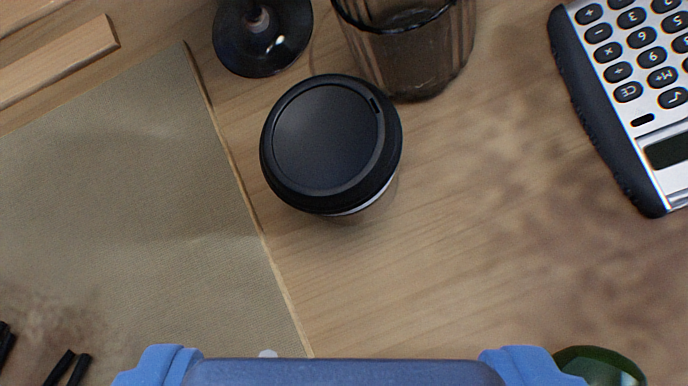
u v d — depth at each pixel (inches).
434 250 16.78
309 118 13.66
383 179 13.41
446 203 16.82
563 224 16.04
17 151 19.93
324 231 17.61
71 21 20.48
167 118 18.67
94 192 19.07
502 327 16.17
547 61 16.54
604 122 15.44
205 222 18.02
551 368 5.07
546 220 16.15
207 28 19.18
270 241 18.00
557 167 16.21
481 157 16.71
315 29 18.27
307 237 17.72
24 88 20.24
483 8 17.09
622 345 15.46
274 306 17.24
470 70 17.01
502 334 16.15
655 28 15.46
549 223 16.13
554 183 16.19
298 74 18.27
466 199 16.70
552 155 16.27
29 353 19.11
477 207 16.61
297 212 17.87
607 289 15.65
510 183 16.46
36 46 20.74
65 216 19.26
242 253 17.63
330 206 13.61
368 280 17.15
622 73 15.46
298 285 17.65
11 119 20.73
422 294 16.75
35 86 20.25
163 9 19.64
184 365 5.45
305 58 18.26
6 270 19.61
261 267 17.45
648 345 15.32
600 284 15.70
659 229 15.47
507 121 16.63
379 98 13.20
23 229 19.60
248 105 18.59
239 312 17.49
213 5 19.20
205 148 18.25
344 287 17.31
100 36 19.69
